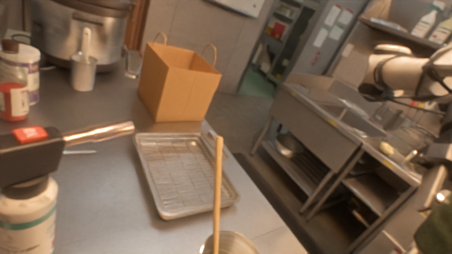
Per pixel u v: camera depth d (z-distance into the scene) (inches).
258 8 119.51
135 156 27.12
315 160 98.08
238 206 26.51
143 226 20.52
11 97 23.25
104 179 23.04
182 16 104.06
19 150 10.28
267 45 200.98
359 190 66.11
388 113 80.74
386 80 21.03
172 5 99.43
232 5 111.85
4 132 23.34
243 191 28.85
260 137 91.72
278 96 83.89
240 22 119.72
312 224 75.88
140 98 38.26
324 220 79.62
